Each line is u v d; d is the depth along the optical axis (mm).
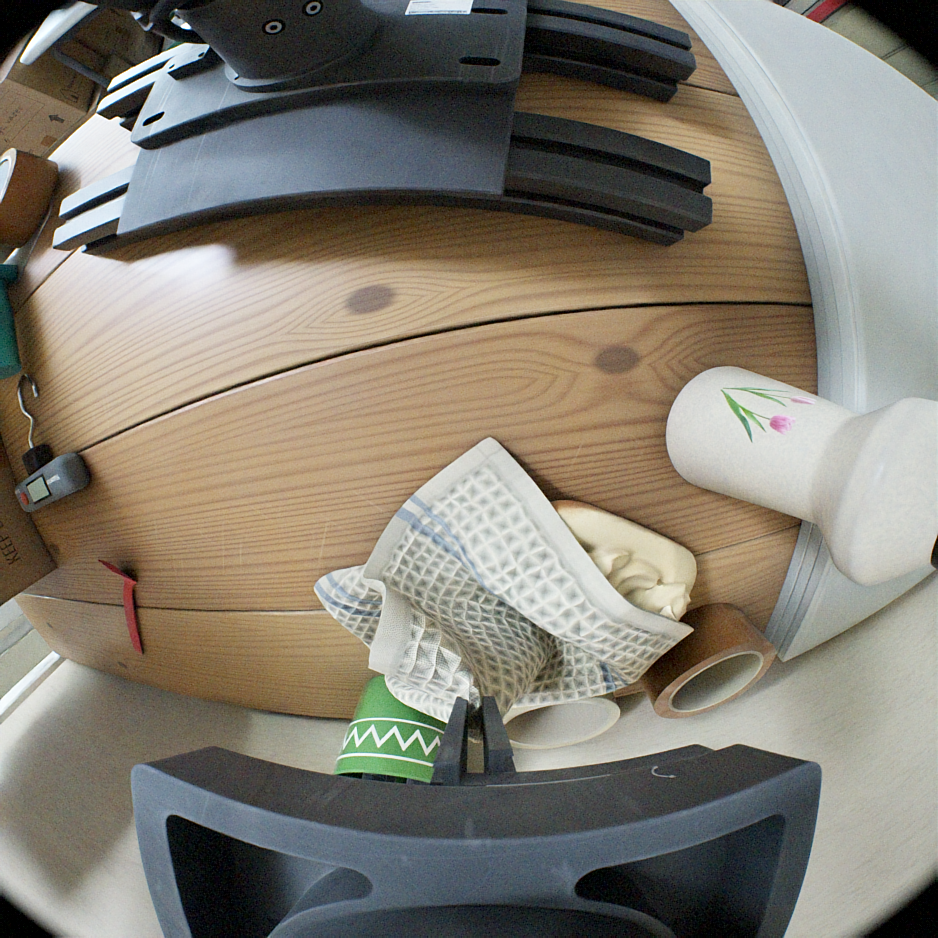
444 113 81
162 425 177
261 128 80
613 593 137
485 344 158
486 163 90
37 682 277
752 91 68
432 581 195
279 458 182
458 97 77
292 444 179
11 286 129
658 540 160
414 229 138
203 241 136
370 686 231
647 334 152
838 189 77
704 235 129
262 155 86
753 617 220
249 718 297
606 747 222
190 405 173
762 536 194
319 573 210
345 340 159
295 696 271
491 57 61
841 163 68
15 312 140
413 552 190
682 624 149
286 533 200
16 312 141
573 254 140
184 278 144
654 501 184
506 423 172
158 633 256
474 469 174
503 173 91
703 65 73
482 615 190
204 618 238
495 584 163
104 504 202
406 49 59
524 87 101
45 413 175
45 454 177
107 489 197
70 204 84
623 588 157
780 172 101
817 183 80
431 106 79
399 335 158
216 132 78
